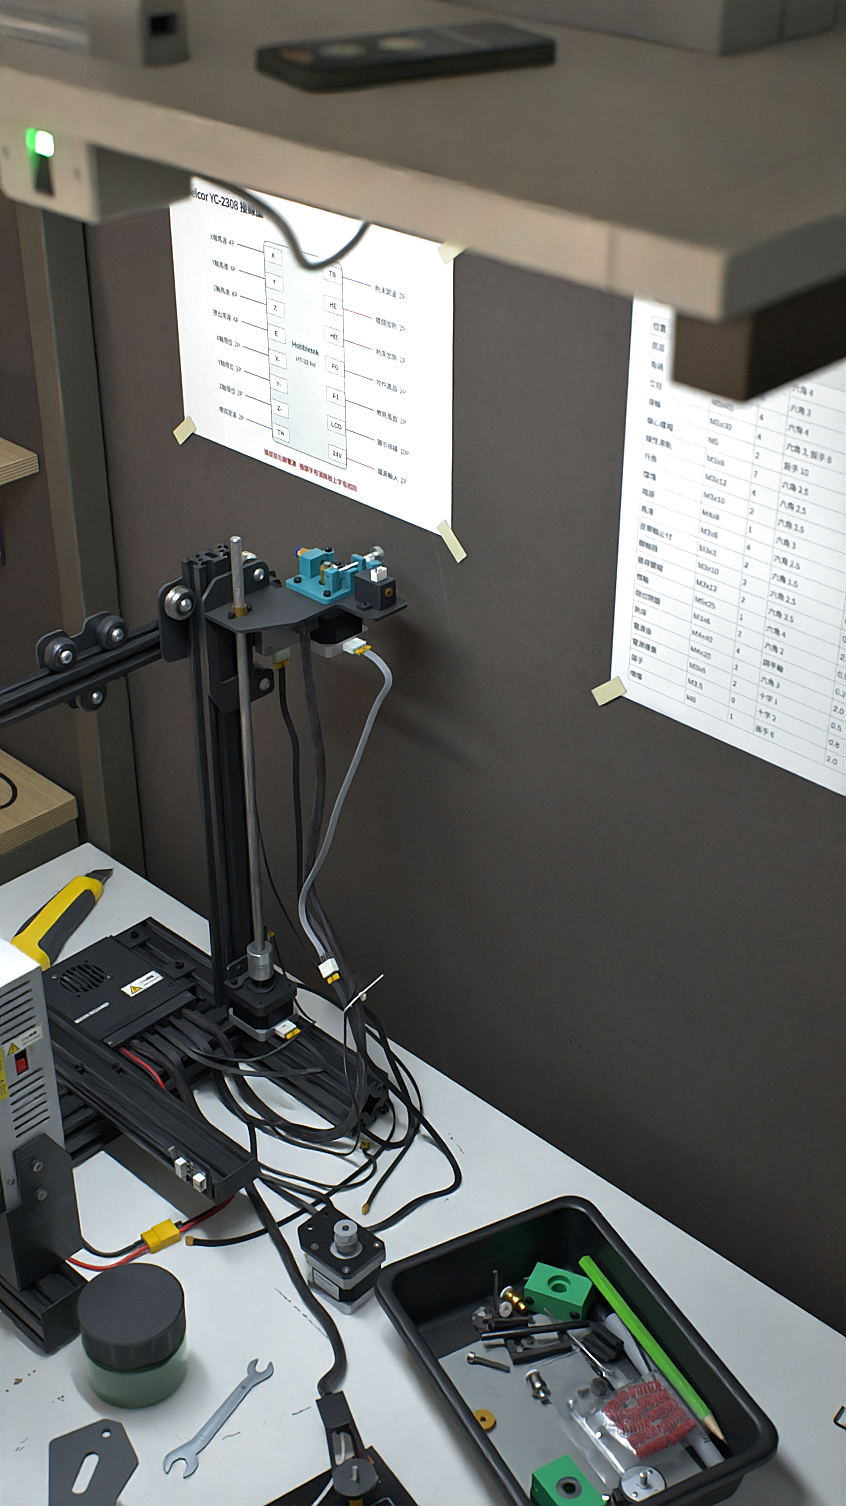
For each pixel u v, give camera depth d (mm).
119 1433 1140
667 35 677
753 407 1099
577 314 1170
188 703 1666
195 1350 1272
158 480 1566
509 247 514
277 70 628
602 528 1224
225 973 1484
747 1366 1260
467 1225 1370
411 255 1252
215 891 1456
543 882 1407
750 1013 1301
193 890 1787
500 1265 1301
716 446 1129
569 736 1324
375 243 1272
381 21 719
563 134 567
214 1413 1225
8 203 1568
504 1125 1459
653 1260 1341
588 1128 1485
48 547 1735
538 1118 1528
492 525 1298
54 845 1863
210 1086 1498
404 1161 1426
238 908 1462
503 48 640
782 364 509
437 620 1379
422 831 1491
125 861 1800
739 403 504
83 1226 1369
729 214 493
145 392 1531
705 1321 1293
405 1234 1362
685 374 513
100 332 1544
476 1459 1197
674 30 674
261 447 1447
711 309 473
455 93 614
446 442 1297
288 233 710
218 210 1376
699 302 475
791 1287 1382
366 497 1381
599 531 1227
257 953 1457
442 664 1394
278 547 1483
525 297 1195
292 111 592
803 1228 1347
